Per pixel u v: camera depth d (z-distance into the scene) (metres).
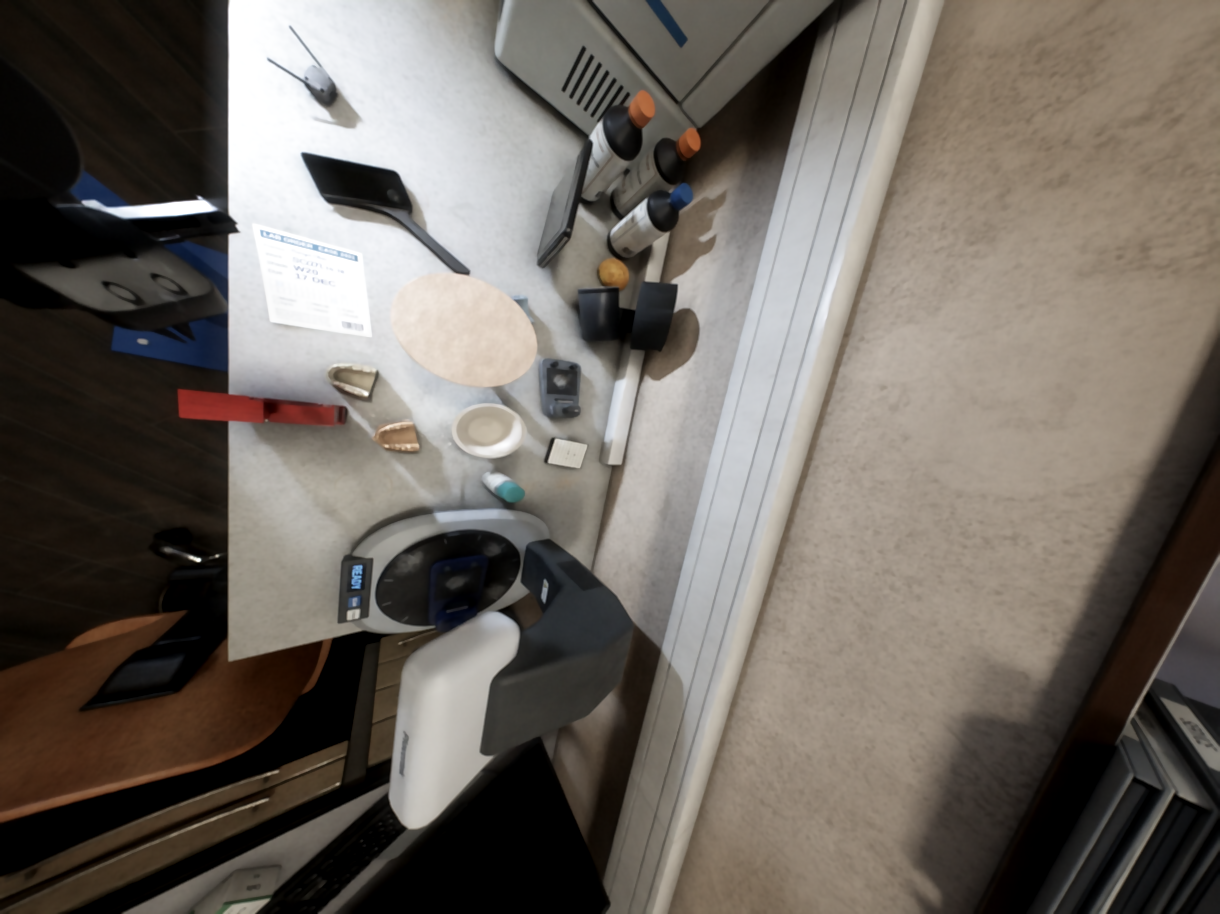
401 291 0.352
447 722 0.241
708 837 0.479
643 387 0.693
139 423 0.810
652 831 0.500
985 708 0.270
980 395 0.286
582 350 0.637
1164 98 0.224
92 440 0.775
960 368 0.297
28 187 0.098
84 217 0.120
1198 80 0.215
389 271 0.432
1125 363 0.229
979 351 0.288
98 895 0.454
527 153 0.495
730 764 0.458
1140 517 0.220
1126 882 0.201
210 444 0.889
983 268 0.290
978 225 0.295
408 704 0.237
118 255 0.125
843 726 0.351
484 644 0.271
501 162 0.478
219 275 0.634
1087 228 0.246
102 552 0.825
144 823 0.531
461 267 0.473
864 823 0.330
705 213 0.580
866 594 0.343
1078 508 0.240
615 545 0.735
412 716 0.234
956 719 0.283
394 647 0.993
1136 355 0.226
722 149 0.558
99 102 0.678
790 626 0.405
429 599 0.487
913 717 0.306
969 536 0.285
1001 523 0.270
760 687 0.431
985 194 0.293
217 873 0.485
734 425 0.432
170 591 0.802
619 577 0.713
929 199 0.325
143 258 0.129
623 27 0.386
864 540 0.348
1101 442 0.235
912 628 0.311
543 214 0.531
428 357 0.383
